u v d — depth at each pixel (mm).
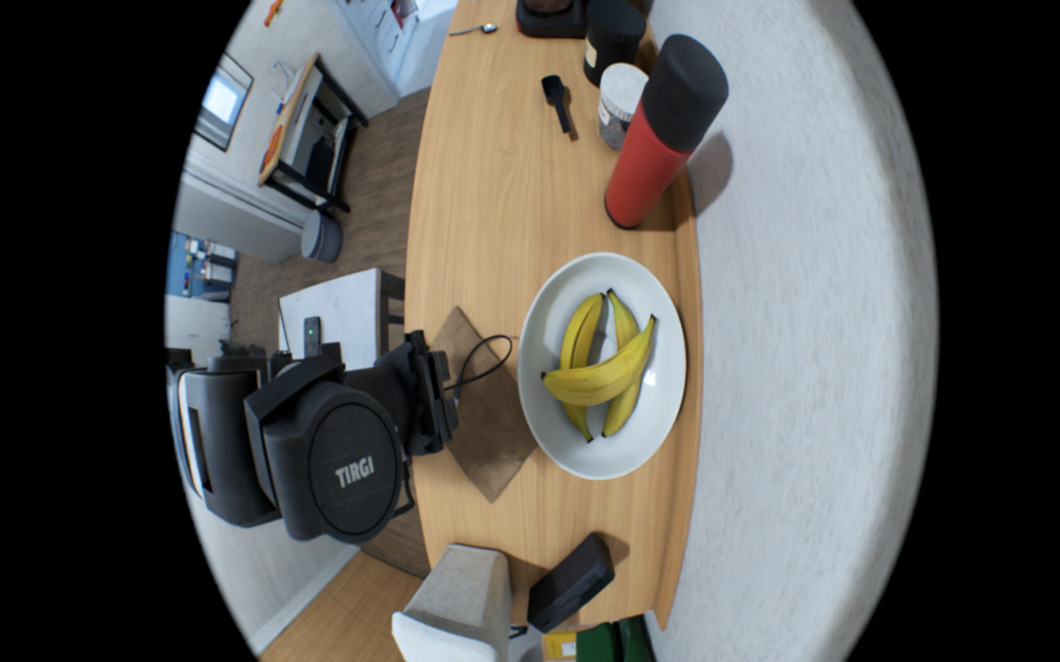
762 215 186
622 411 324
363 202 1314
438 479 378
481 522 376
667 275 388
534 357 337
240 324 1298
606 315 364
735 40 149
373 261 1301
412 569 1239
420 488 378
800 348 143
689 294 348
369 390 141
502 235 390
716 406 288
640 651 318
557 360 359
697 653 192
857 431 63
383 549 1242
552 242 389
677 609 294
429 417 170
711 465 286
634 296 344
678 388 308
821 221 105
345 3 463
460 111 398
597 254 307
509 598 342
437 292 388
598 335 377
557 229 390
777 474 156
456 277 388
